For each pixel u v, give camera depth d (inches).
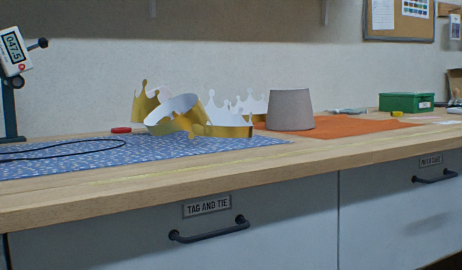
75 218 23.41
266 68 65.53
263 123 56.54
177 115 45.35
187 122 37.44
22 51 32.21
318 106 71.99
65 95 50.79
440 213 43.55
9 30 31.56
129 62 54.36
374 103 79.09
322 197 34.52
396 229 40.00
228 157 34.11
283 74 67.37
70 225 24.35
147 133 49.54
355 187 36.41
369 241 38.16
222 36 60.91
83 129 52.34
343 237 36.33
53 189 25.85
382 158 36.20
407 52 82.36
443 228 44.19
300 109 48.15
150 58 55.74
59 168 31.44
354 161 34.46
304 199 33.52
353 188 36.30
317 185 34.08
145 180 27.29
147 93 46.16
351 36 74.11
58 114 50.62
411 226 41.18
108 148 38.97
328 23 71.03
